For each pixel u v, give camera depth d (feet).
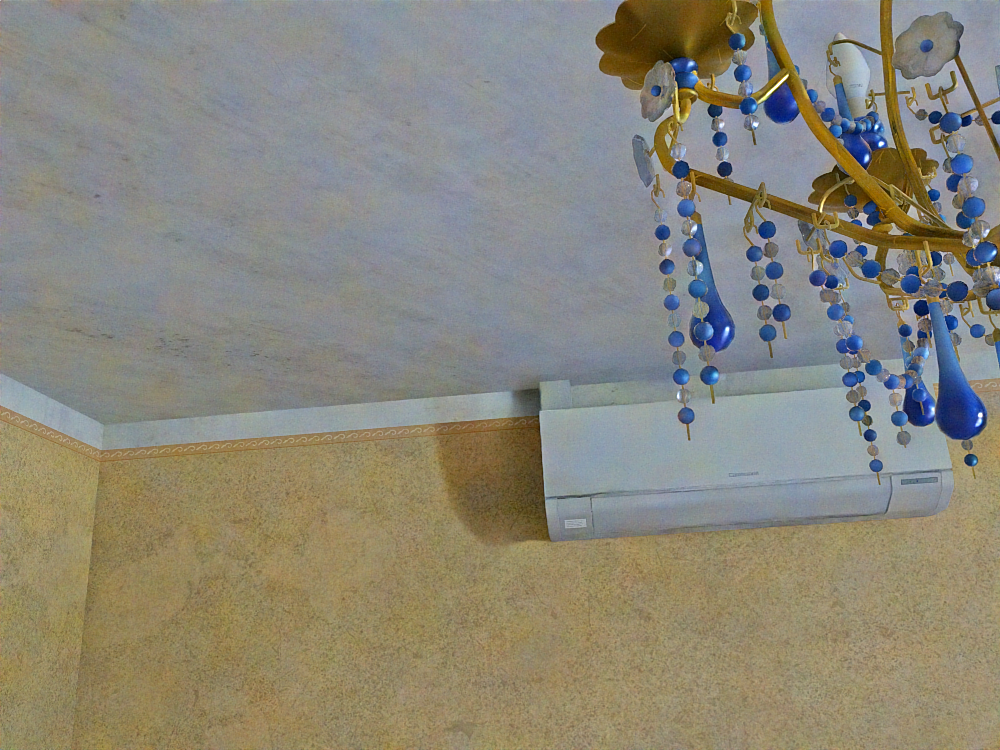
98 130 3.836
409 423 7.645
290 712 6.972
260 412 7.839
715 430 6.666
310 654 7.102
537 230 4.904
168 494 7.690
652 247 5.173
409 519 7.373
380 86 3.651
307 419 7.766
